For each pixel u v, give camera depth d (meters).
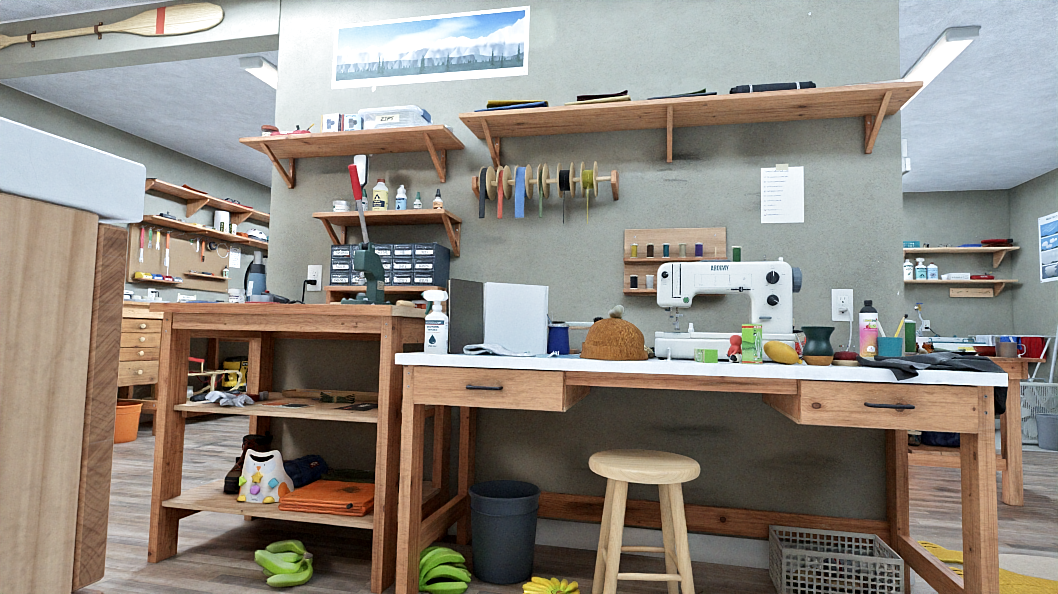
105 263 0.290
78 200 0.275
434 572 1.780
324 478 2.214
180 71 3.597
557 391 1.613
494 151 2.295
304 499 1.892
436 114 2.455
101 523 0.289
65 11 2.941
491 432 2.304
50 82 3.804
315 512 1.879
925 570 1.663
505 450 2.286
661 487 1.707
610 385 1.602
